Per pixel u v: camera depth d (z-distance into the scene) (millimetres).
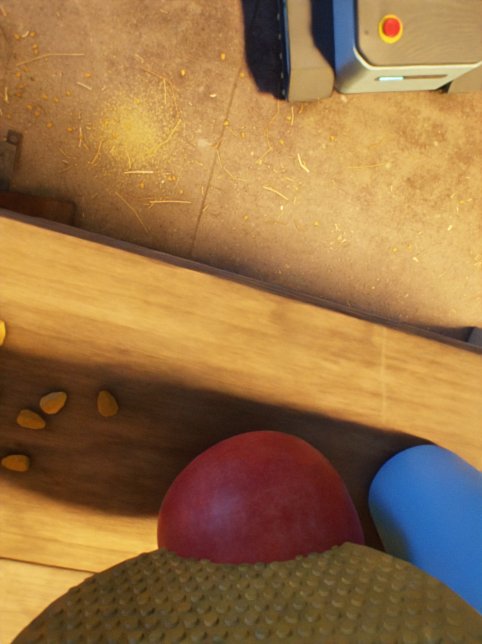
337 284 1042
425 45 680
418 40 676
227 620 73
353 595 79
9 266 128
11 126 845
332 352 151
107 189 908
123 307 136
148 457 154
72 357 139
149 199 926
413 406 162
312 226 990
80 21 804
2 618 170
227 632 70
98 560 166
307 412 157
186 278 136
